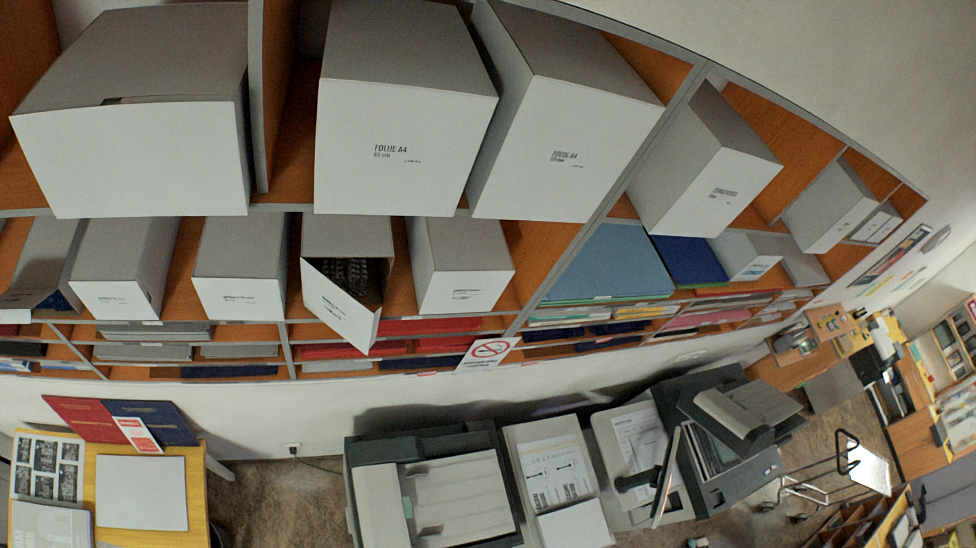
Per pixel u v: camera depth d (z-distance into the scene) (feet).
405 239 3.667
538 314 3.973
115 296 2.140
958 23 1.587
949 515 6.205
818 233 3.477
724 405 5.578
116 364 2.825
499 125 1.985
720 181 2.473
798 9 1.569
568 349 5.070
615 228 4.554
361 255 2.691
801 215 3.655
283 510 6.200
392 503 4.050
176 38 1.509
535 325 4.033
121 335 2.528
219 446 5.359
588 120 1.923
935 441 10.237
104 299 2.120
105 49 1.321
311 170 2.164
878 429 12.765
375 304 3.195
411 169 1.935
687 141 2.438
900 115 2.445
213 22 1.671
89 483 3.454
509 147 1.964
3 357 2.233
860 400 13.385
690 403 5.967
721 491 5.640
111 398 3.323
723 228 3.010
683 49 1.729
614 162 2.216
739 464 6.036
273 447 5.836
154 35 1.478
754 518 8.842
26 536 2.491
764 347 8.746
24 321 1.574
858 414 12.814
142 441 3.894
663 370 7.209
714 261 4.896
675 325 5.234
